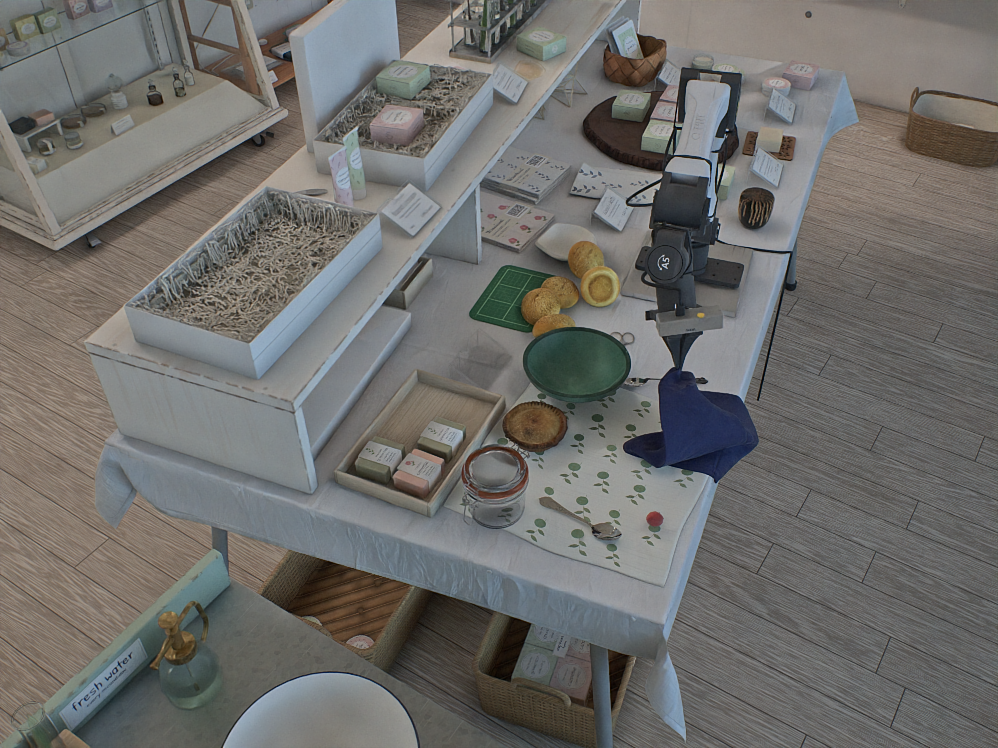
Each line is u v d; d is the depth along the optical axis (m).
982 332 2.849
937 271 3.076
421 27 4.569
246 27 3.521
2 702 2.006
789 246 2.006
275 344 1.383
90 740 1.114
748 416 1.579
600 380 1.623
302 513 1.464
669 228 1.379
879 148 3.662
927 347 2.803
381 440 1.501
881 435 2.542
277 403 1.348
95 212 3.178
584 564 1.363
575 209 2.047
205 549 2.293
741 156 2.203
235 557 2.275
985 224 3.271
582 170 2.122
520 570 1.356
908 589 2.183
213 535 1.676
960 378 2.702
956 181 3.478
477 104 1.894
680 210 1.382
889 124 3.801
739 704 1.980
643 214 2.029
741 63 2.566
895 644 2.079
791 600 2.165
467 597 1.435
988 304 2.948
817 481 2.426
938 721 1.947
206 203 3.436
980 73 3.635
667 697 1.314
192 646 1.100
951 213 3.324
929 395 2.653
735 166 2.170
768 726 1.944
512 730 1.945
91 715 1.129
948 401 2.634
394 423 1.568
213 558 1.223
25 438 2.576
